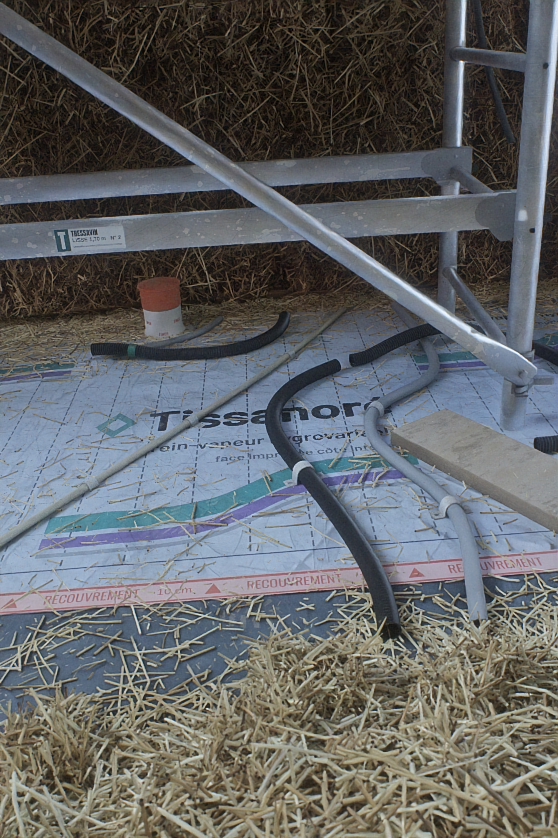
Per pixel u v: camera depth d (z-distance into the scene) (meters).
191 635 1.063
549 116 1.262
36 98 1.941
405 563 1.170
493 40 1.963
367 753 0.625
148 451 1.525
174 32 1.886
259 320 2.171
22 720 0.857
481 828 0.504
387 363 1.857
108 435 1.606
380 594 1.070
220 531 1.278
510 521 1.250
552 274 2.207
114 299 2.218
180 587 1.151
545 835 0.480
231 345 1.944
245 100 2.007
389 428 1.554
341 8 1.871
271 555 1.212
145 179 1.890
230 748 0.770
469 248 2.175
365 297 2.238
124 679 0.997
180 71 1.944
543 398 1.641
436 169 1.883
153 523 1.310
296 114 2.031
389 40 1.907
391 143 2.045
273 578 1.158
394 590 1.121
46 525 1.324
